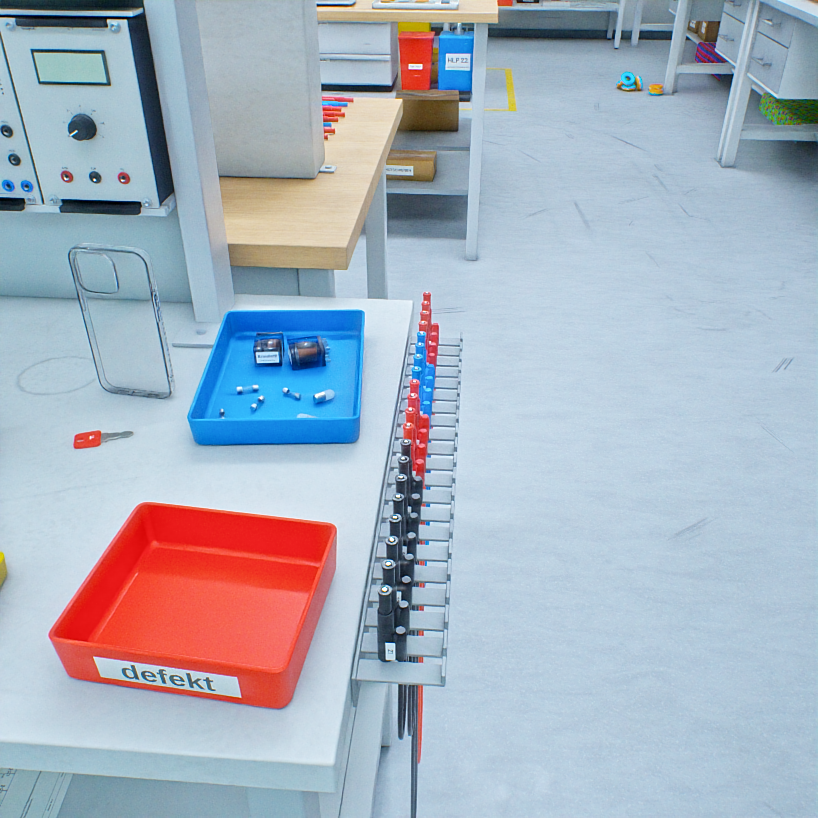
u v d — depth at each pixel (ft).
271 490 2.149
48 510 2.078
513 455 6.640
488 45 22.801
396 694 4.695
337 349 2.771
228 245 3.088
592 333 8.422
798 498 6.194
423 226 10.980
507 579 5.468
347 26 16.961
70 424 2.404
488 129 15.213
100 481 2.178
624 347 8.174
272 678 1.514
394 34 17.756
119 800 3.402
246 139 3.644
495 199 11.911
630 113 16.289
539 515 6.017
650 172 13.032
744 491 6.262
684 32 17.267
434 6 8.468
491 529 5.886
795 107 14.264
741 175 12.919
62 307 3.054
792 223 11.131
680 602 5.300
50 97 2.422
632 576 5.496
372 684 3.895
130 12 2.282
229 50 3.438
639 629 5.108
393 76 17.952
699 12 17.107
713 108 16.670
